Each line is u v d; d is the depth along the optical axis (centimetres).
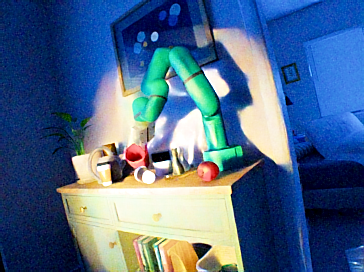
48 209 159.5
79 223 116.9
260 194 83.3
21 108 155.1
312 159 205.7
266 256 80.1
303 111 405.4
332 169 175.8
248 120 92.5
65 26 164.0
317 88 389.9
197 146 108.5
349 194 163.5
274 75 84.2
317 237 155.0
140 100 88.6
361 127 227.3
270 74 83.8
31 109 160.9
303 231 87.1
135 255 102.2
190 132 109.8
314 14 370.2
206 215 69.1
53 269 153.9
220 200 64.8
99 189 97.3
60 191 121.5
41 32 174.2
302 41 388.6
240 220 65.9
